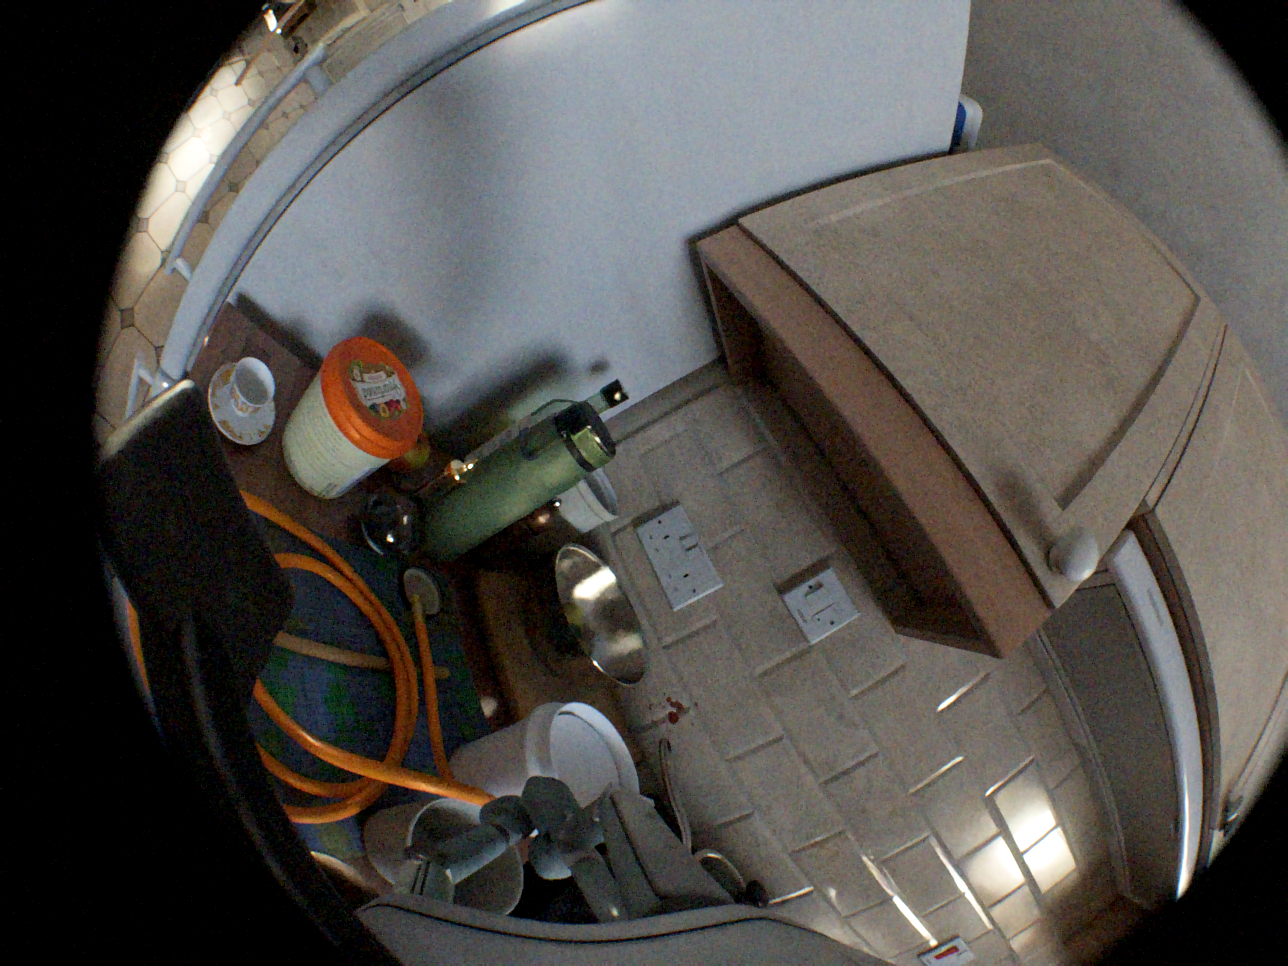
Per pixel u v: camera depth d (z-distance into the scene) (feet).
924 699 1.434
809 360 1.061
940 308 1.061
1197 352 0.799
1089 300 0.996
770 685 1.588
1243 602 0.410
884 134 1.339
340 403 0.608
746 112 1.062
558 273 1.291
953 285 1.091
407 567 0.930
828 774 1.364
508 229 1.040
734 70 0.898
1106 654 0.846
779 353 1.771
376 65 0.351
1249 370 0.672
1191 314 0.877
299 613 0.476
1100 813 0.764
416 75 0.474
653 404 2.300
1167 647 0.569
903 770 1.302
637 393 2.135
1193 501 0.633
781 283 1.193
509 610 1.304
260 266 0.494
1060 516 0.751
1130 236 1.109
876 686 1.507
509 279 1.195
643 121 0.953
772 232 1.269
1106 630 0.838
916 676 1.493
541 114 0.780
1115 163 1.366
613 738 0.871
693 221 1.394
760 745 1.480
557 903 0.513
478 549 1.357
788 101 1.070
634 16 0.621
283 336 0.715
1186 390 0.765
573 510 1.685
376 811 0.328
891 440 0.935
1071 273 1.054
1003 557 0.772
